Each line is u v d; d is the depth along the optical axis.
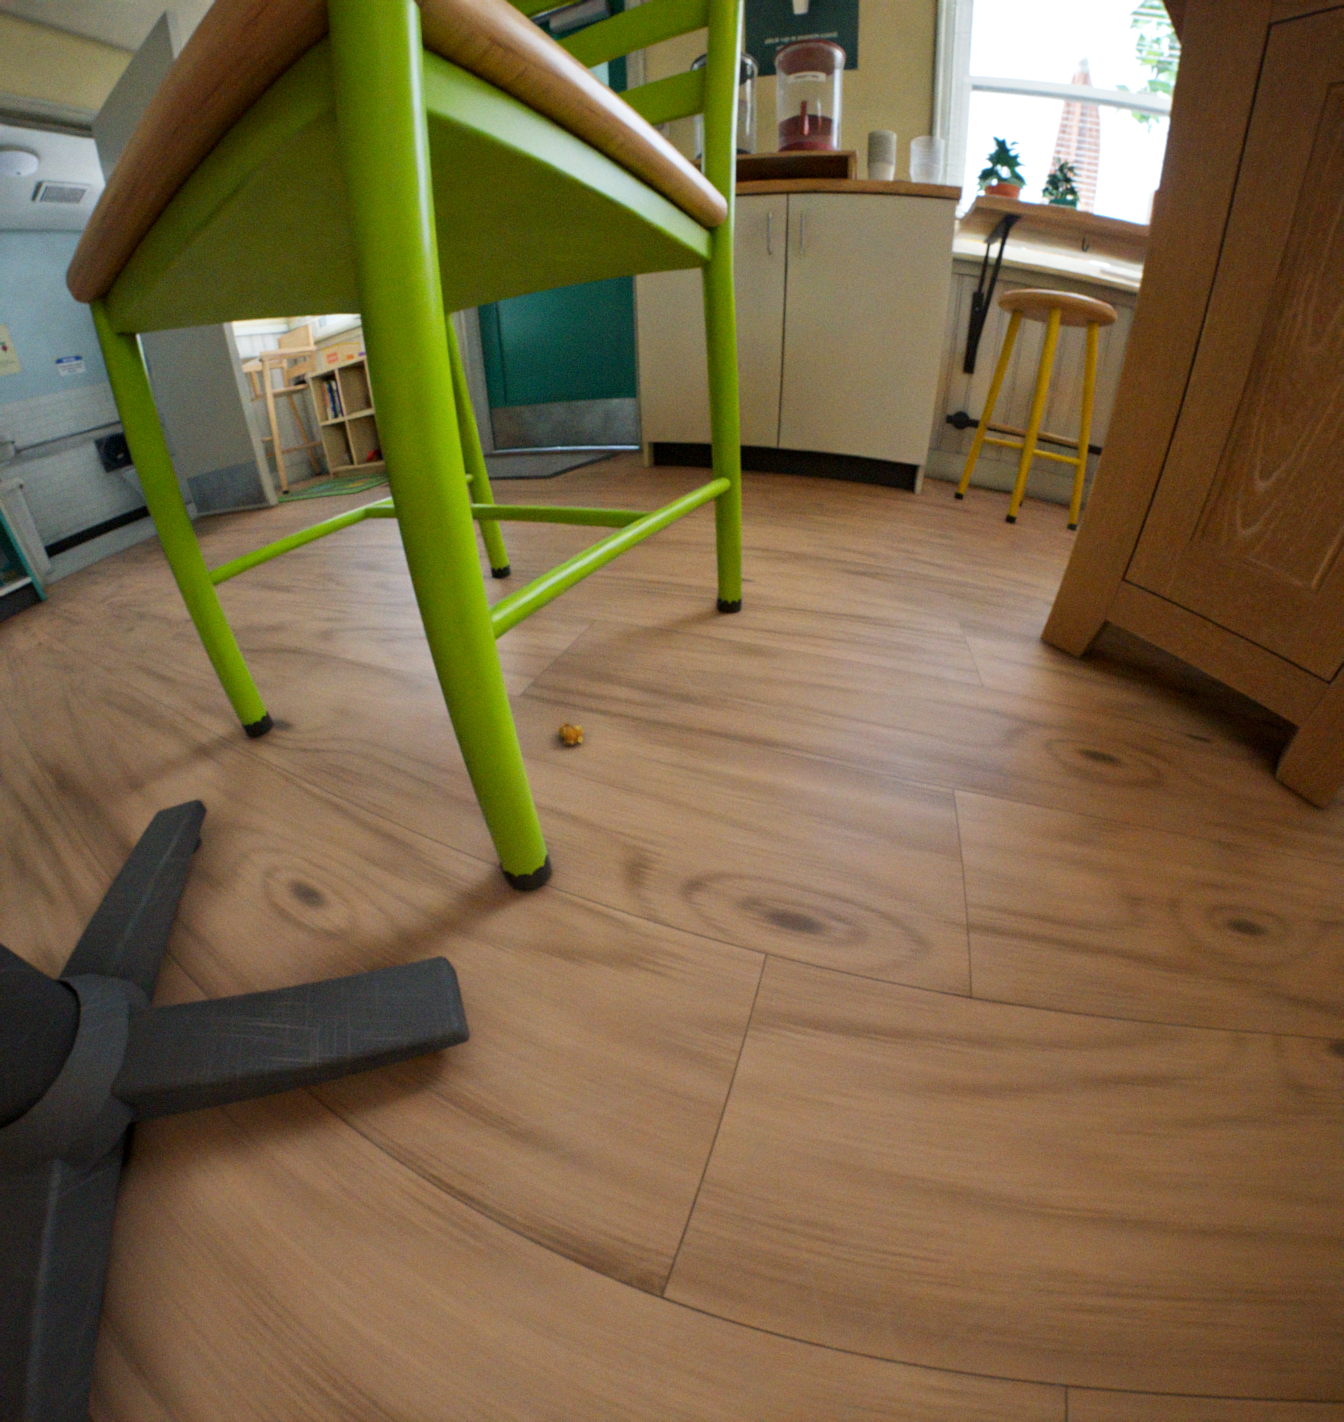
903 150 1.016
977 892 0.283
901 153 1.024
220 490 1.817
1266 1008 0.172
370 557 0.917
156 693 0.517
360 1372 0.093
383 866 0.313
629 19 0.250
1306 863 0.243
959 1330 0.104
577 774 0.389
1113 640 0.578
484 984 0.248
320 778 0.385
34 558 1.304
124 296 0.179
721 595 0.612
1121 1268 0.104
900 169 1.060
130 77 0.675
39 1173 0.090
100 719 0.469
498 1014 0.234
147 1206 0.121
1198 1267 0.092
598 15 0.970
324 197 0.147
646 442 1.565
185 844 0.284
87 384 2.190
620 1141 0.184
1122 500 0.419
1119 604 0.461
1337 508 0.228
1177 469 0.351
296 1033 0.179
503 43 0.101
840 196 0.915
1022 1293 0.109
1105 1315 0.092
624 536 0.325
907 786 0.366
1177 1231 0.107
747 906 0.290
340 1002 0.198
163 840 0.271
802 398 1.299
